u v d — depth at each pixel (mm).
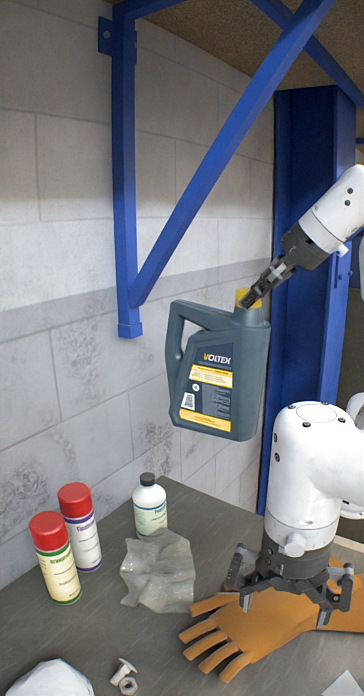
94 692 524
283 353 1692
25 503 757
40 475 781
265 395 1679
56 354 770
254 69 1073
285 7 672
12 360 689
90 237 785
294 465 335
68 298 770
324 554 369
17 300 676
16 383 703
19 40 548
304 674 556
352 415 885
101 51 683
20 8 528
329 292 1391
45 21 573
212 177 681
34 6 546
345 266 1469
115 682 535
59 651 593
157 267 799
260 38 849
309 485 334
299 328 1628
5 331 667
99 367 874
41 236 690
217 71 1009
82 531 741
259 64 1029
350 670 553
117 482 989
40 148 644
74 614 675
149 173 884
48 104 632
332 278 1380
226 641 629
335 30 767
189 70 915
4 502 714
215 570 796
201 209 1075
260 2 619
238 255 1285
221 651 564
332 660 576
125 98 730
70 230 741
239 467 1600
